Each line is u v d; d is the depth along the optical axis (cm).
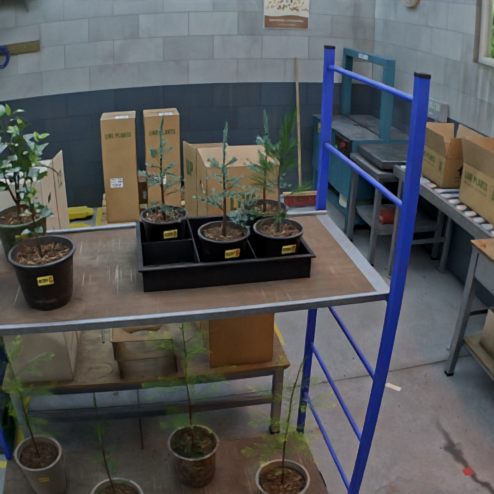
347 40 480.8
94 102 458.6
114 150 406.4
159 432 247.4
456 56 354.6
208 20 447.5
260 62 475.0
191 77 468.3
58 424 246.7
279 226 137.7
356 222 461.2
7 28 408.0
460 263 384.9
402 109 450.9
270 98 492.5
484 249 244.4
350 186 436.9
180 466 188.5
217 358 223.2
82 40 430.7
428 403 265.9
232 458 209.6
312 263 145.7
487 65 319.8
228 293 131.0
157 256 142.3
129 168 415.1
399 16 427.9
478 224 273.1
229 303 127.0
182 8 437.7
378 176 369.4
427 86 105.0
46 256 121.1
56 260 118.4
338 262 146.4
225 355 223.4
